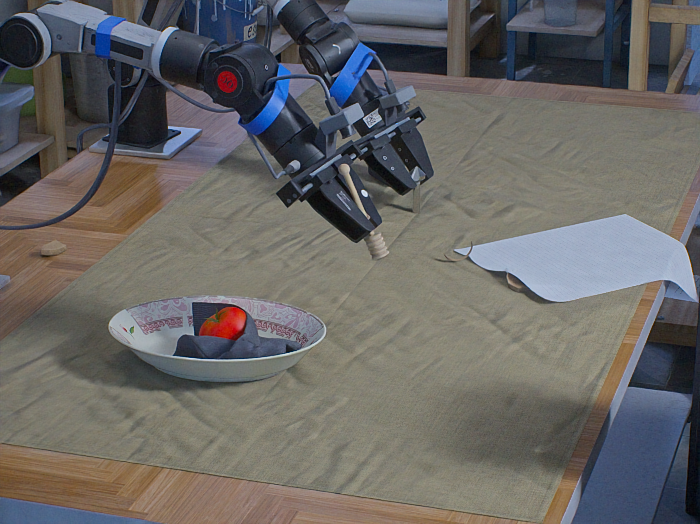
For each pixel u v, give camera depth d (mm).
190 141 2802
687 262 2360
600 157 2717
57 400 1960
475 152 2745
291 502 1748
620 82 5886
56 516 1750
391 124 2486
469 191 2580
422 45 6322
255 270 2306
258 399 1958
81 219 2490
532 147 2765
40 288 2259
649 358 3893
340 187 1950
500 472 1799
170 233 2433
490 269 2291
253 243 2396
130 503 1749
